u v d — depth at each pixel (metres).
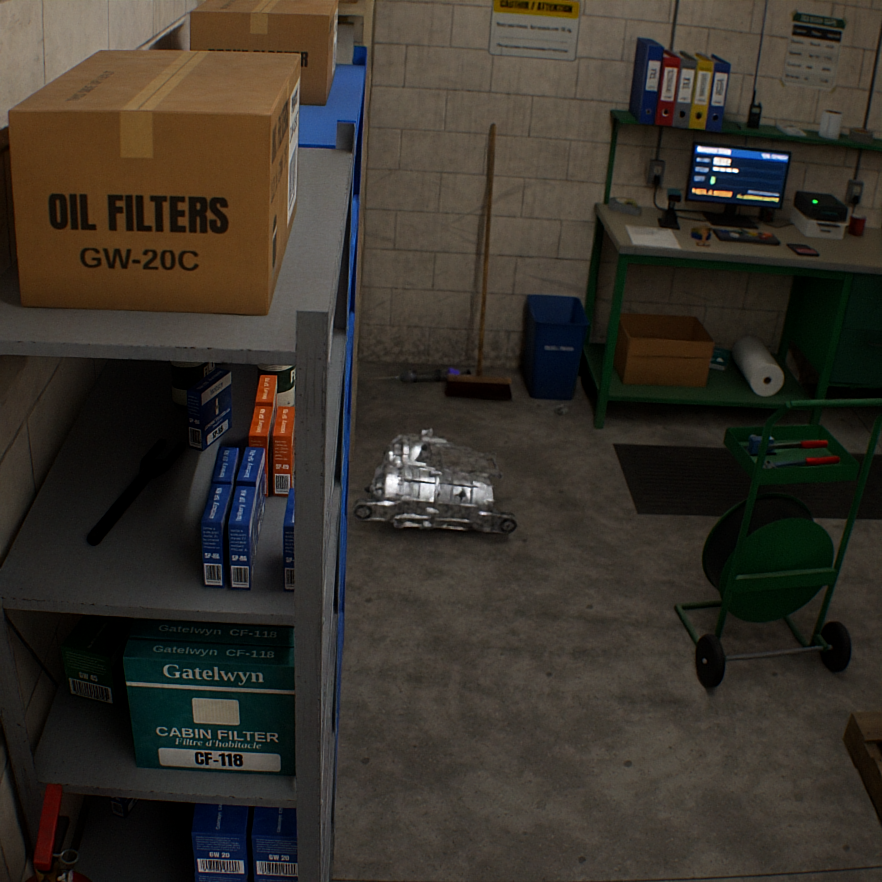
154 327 1.234
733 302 5.624
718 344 5.734
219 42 2.265
